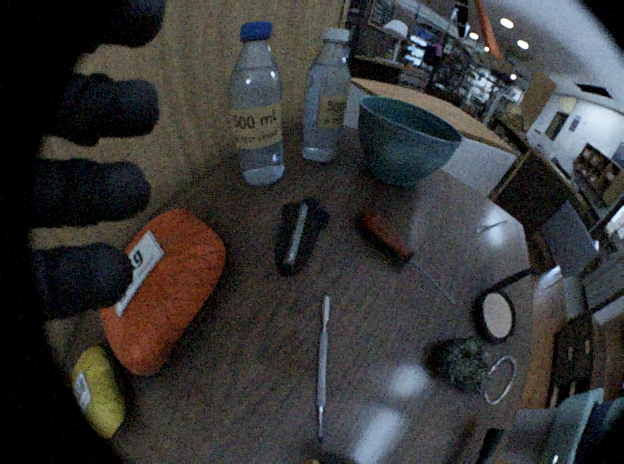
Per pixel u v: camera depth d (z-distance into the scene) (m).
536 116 1.235
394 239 0.190
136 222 0.145
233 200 0.210
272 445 0.073
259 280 0.161
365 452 0.081
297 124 0.368
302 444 0.080
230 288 0.149
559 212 0.973
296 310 0.152
